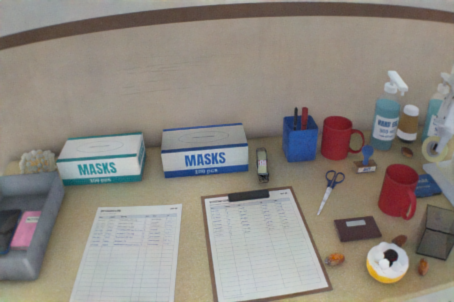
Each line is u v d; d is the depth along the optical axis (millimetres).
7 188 938
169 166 975
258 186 956
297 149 1006
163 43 954
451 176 897
